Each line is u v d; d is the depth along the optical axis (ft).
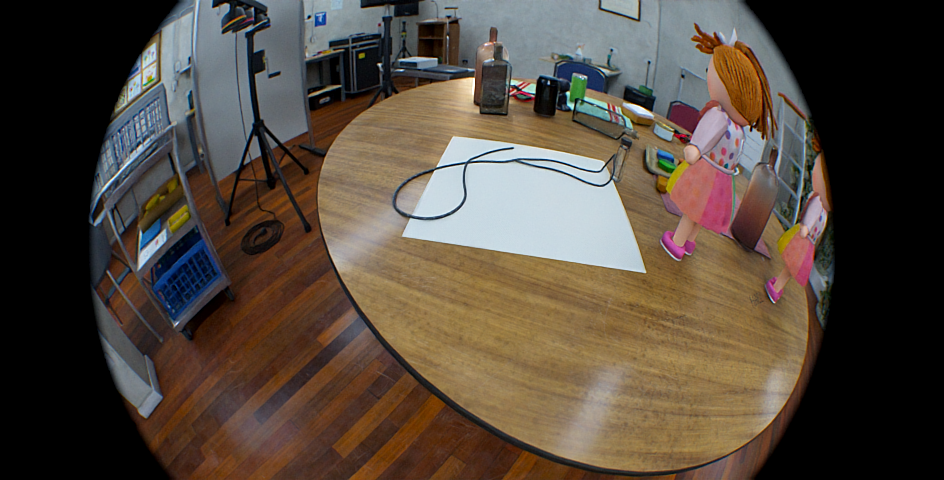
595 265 1.210
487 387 0.829
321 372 3.144
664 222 1.481
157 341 2.677
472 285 1.116
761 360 0.730
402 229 1.326
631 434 0.672
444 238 1.293
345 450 2.456
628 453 0.623
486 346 0.934
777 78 3.684
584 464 0.626
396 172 1.685
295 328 3.558
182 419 1.923
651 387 0.787
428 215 1.402
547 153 1.963
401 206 1.448
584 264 1.213
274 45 4.804
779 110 3.013
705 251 1.313
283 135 6.528
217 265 3.183
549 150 2.004
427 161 1.788
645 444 0.632
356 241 1.260
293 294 3.979
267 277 4.169
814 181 0.501
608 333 0.964
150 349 2.479
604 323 0.996
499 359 0.900
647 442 0.636
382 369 3.278
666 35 7.059
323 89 10.759
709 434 0.575
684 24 6.070
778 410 0.457
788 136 4.700
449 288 1.102
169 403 1.981
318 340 3.473
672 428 0.650
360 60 10.542
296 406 2.743
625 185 1.743
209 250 2.993
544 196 1.564
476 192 1.556
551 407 0.776
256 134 4.356
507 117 2.464
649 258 1.253
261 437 2.295
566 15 9.306
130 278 3.446
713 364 0.801
